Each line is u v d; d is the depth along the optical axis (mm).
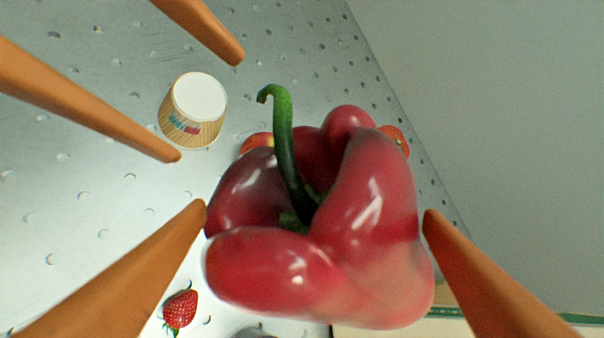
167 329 349
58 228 336
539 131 495
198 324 377
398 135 561
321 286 73
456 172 635
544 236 555
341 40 633
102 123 71
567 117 461
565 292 567
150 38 440
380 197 70
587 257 516
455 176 641
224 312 395
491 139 556
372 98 634
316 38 600
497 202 595
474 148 586
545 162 507
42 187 338
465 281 68
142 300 63
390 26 615
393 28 612
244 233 78
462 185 637
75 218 345
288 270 69
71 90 67
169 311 339
